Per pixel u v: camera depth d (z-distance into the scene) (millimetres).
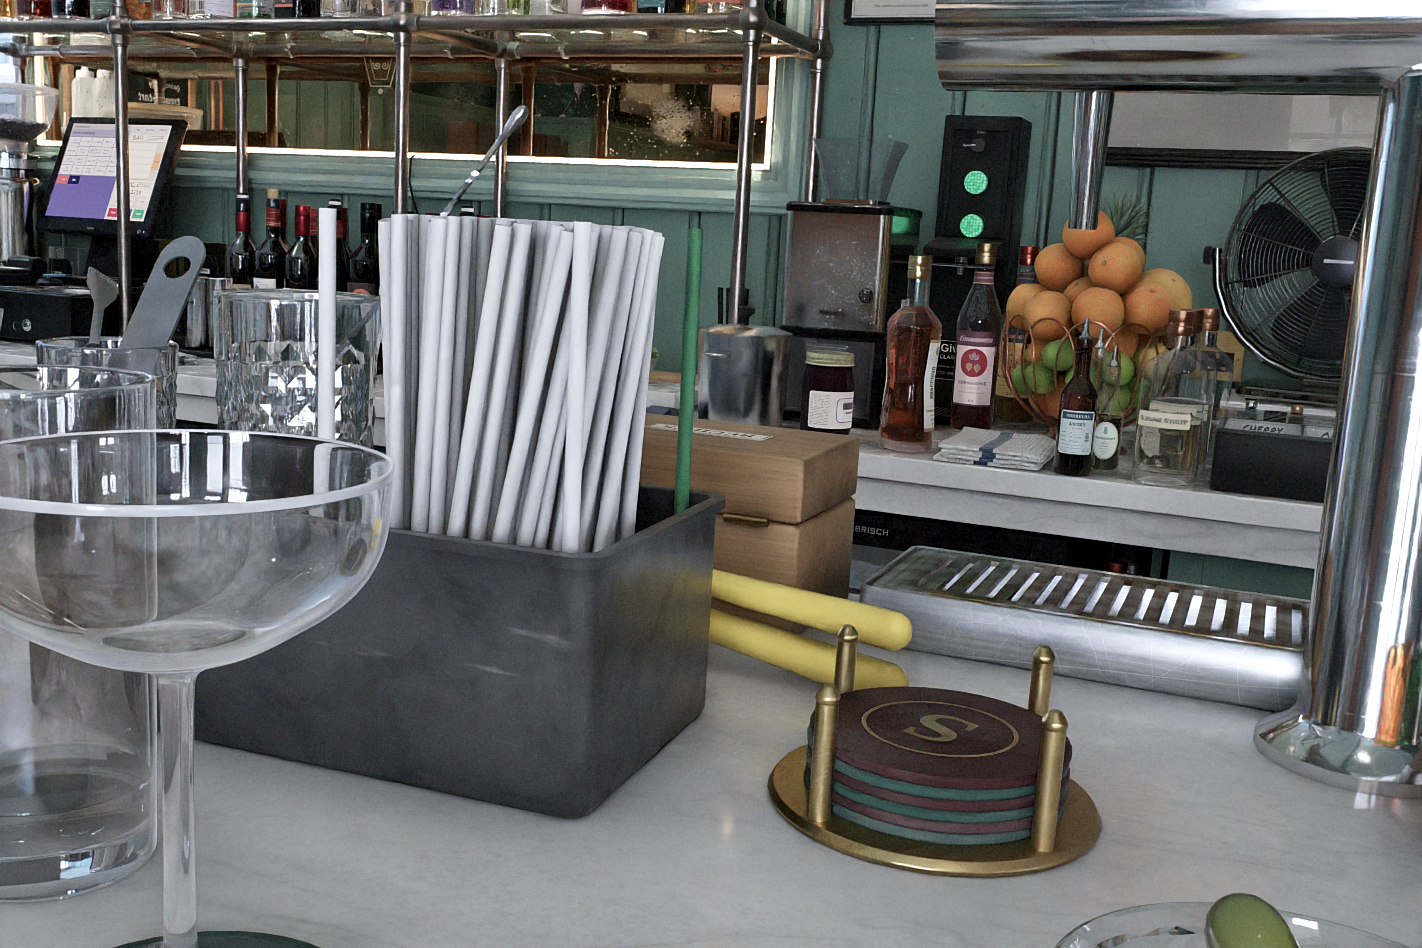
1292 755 554
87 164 3093
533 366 474
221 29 2643
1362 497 538
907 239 2279
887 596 690
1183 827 494
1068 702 624
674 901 419
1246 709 628
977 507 1936
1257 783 539
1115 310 1991
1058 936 410
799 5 2585
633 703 501
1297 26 518
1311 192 2122
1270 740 569
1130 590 715
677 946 393
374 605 483
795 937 401
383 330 501
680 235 2783
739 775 519
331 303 484
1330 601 553
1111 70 556
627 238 496
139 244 3102
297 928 391
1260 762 562
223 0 2703
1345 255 2096
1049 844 456
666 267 2805
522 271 471
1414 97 512
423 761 486
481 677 472
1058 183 2477
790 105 2622
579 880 429
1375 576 537
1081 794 506
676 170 2742
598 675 467
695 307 548
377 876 424
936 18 570
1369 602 539
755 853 454
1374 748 543
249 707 509
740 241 2281
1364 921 430
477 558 466
